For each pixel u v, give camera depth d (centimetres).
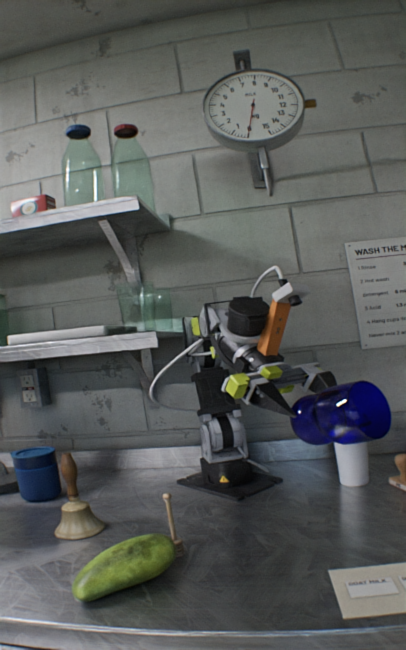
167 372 103.4
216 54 101.5
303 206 98.1
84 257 107.0
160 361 104.0
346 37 96.0
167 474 96.3
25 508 79.9
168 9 99.3
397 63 94.0
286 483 82.2
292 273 98.5
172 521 57.1
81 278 107.1
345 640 36.5
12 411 110.2
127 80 105.5
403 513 61.3
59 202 108.2
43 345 80.4
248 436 100.2
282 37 98.7
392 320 94.5
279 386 59.0
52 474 84.8
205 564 53.4
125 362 105.0
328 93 97.0
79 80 107.8
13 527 70.4
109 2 94.2
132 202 77.6
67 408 107.6
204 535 62.6
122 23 103.2
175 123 103.2
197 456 100.4
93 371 106.4
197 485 84.4
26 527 70.2
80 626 41.1
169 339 103.2
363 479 75.7
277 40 98.9
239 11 100.6
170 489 85.7
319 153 97.5
